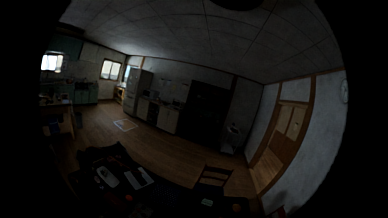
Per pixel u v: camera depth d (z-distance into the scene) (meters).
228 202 0.497
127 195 0.329
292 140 2.068
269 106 2.219
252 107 2.998
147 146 2.081
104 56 2.895
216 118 3.267
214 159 2.294
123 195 0.329
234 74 3.096
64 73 1.068
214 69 3.251
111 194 0.248
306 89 0.878
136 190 0.450
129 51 3.383
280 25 0.494
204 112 3.352
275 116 1.827
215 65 2.863
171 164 1.758
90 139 1.193
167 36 1.647
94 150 0.296
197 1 0.647
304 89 0.935
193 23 1.080
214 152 2.655
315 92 0.633
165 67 3.656
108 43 2.325
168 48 2.374
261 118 2.500
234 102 3.140
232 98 3.153
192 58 2.818
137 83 3.088
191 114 3.056
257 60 1.505
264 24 0.625
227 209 0.406
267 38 0.810
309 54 0.481
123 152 0.432
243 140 3.073
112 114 2.777
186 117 2.992
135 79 3.109
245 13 0.613
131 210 0.218
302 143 0.684
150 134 2.675
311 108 0.690
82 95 1.967
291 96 1.330
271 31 0.659
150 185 0.573
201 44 1.709
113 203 0.178
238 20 0.762
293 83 1.303
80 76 1.950
